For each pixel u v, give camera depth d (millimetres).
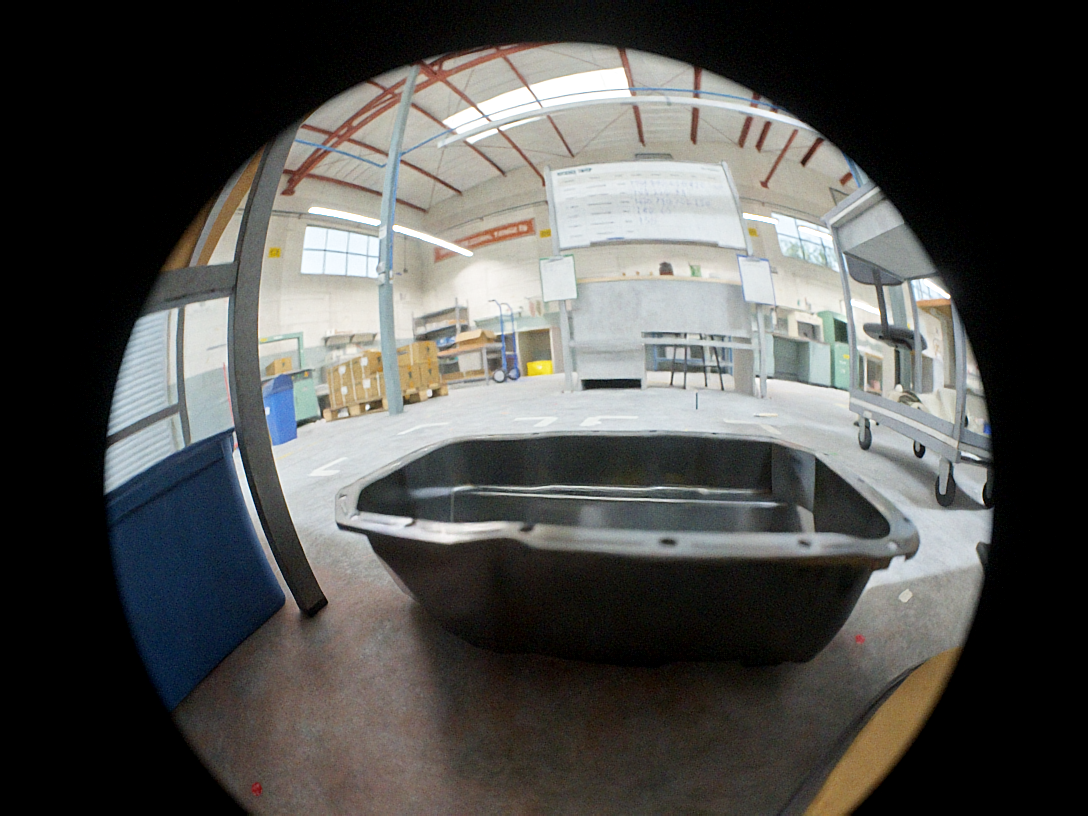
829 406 1476
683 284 1571
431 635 241
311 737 121
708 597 151
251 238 113
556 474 360
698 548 126
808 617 135
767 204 3035
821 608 127
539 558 171
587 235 1568
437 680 196
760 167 2579
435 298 5925
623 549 133
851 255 415
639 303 1713
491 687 192
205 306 1556
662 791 103
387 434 1260
